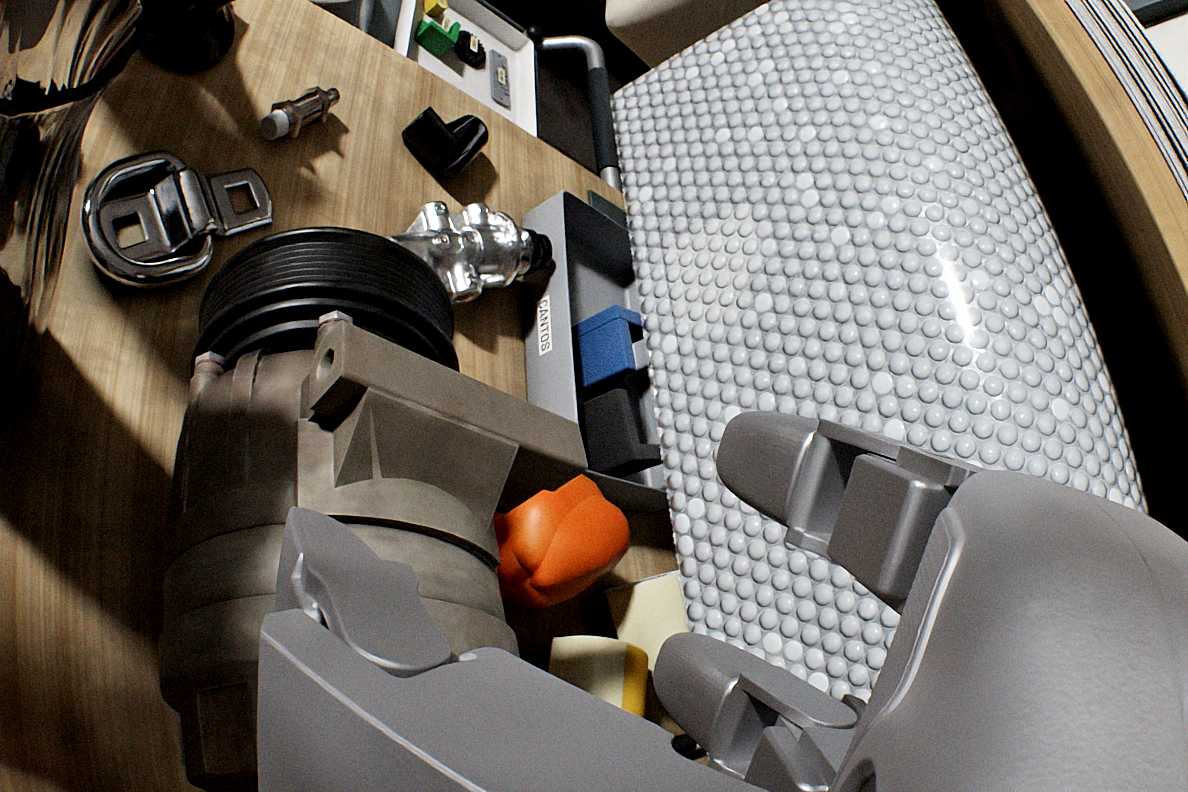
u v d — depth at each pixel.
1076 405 0.272
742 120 0.379
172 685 0.160
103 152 0.260
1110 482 0.261
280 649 0.053
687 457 0.349
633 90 0.435
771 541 0.314
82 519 0.217
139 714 0.208
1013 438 0.269
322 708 0.051
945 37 0.362
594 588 0.485
